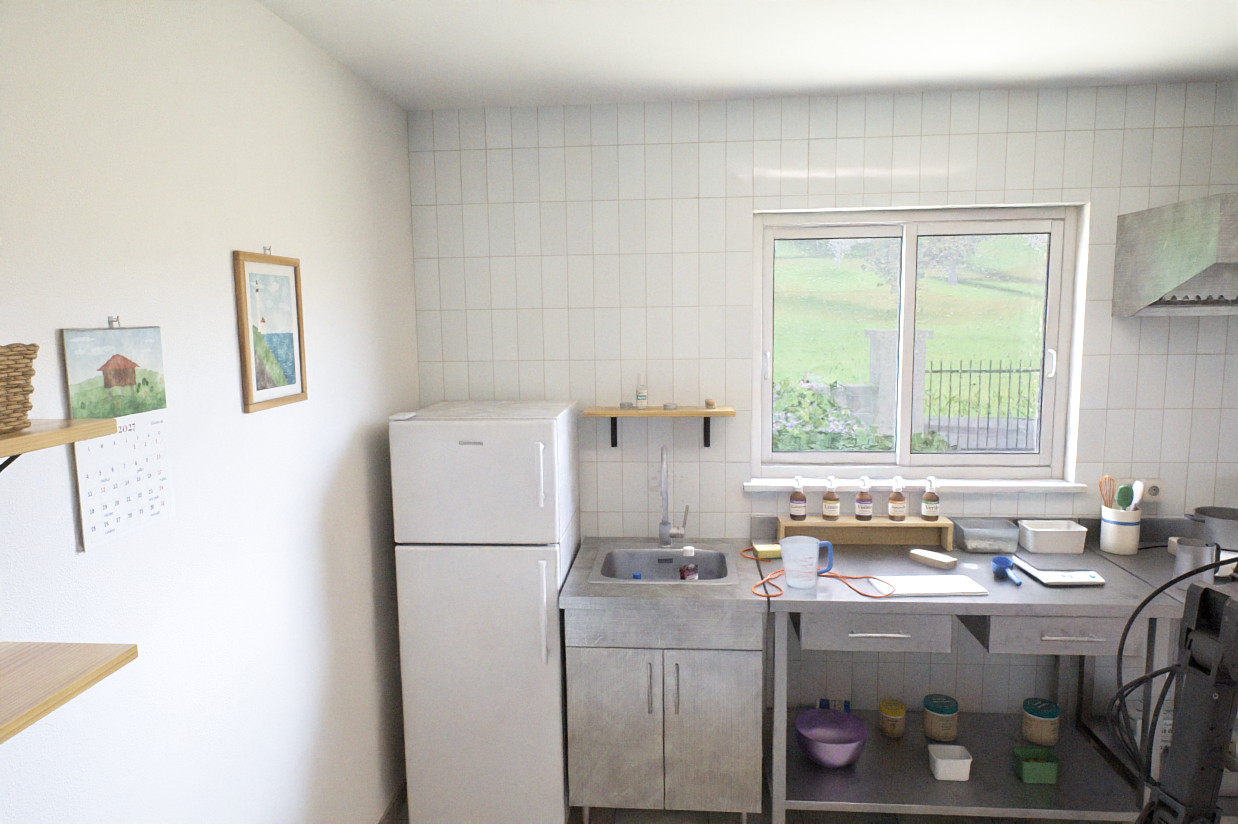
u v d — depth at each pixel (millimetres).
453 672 2660
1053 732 2863
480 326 3124
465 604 2627
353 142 2548
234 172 1867
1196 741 1131
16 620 1250
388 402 2843
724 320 3046
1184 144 2840
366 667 2635
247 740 1913
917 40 2328
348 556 2496
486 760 2690
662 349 3079
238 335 1881
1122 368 2951
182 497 1668
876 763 2781
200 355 1732
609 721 2646
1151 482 2957
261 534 1980
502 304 3107
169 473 1610
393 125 2904
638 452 3136
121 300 1488
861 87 2814
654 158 2992
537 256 3073
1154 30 2272
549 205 3045
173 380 1640
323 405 2326
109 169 1458
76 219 1378
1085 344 2951
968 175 2911
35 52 1292
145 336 1540
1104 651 2417
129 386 1495
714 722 2617
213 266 1782
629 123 2984
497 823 2716
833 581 2623
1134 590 2500
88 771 1401
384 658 2794
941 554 2894
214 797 1777
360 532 2590
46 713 1030
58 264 1338
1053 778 2640
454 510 2589
